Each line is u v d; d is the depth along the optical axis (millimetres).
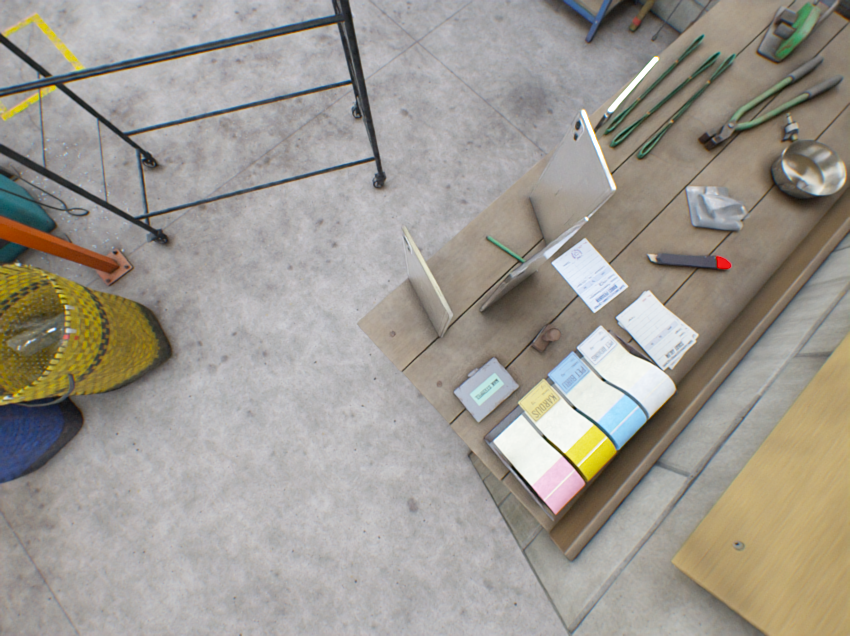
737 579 308
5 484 1352
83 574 1289
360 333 1505
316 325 1510
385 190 1660
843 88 792
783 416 403
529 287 675
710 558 339
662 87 785
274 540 1324
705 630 323
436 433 1419
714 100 779
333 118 1744
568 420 556
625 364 578
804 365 478
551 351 648
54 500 1342
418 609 1282
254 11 1886
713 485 438
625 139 753
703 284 682
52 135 1697
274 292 1540
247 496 1356
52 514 1331
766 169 742
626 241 700
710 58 798
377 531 1337
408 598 1289
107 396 1431
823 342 483
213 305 1522
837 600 249
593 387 574
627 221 710
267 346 1487
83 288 1162
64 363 1019
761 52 803
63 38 1827
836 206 708
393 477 1380
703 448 496
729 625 313
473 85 1802
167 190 1641
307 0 1909
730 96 782
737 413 500
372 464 1389
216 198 1402
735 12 837
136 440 1395
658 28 1905
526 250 692
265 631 1259
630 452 584
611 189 459
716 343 646
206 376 1455
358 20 1884
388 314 659
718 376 573
